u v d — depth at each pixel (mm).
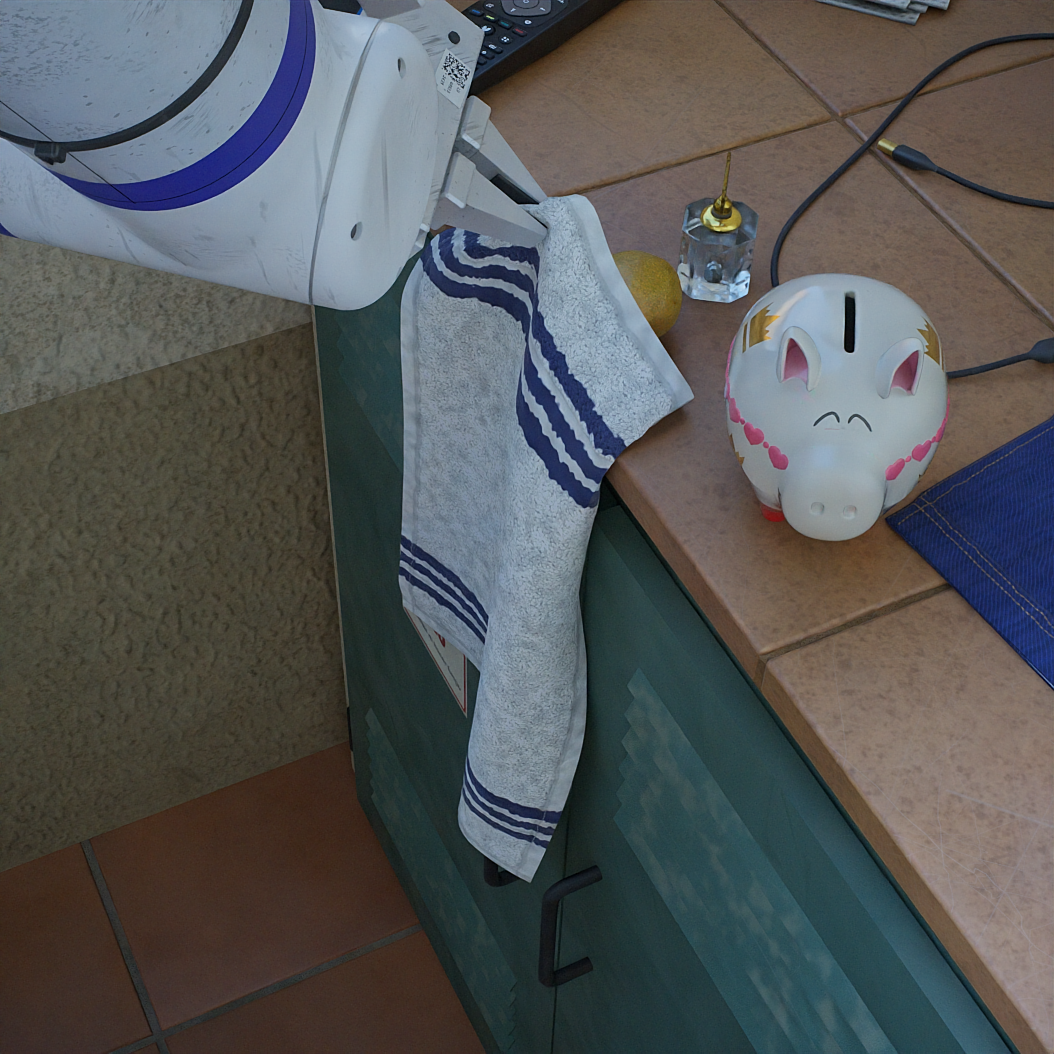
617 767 963
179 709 1619
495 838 1052
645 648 866
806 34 1048
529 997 1317
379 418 1174
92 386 1313
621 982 1086
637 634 870
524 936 1272
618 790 959
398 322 1061
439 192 761
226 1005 1581
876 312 737
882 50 1038
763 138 981
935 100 1005
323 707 1717
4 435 1307
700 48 1036
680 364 852
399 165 609
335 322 1206
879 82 1016
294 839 1695
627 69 1020
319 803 1723
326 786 1736
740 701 801
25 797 1605
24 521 1375
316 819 1711
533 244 820
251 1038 1558
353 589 1420
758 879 814
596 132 978
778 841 792
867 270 903
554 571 859
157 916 1637
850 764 698
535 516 847
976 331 873
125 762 1636
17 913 1636
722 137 977
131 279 1262
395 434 1139
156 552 1465
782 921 802
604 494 886
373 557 1323
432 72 622
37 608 1446
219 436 1407
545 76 1013
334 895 1655
